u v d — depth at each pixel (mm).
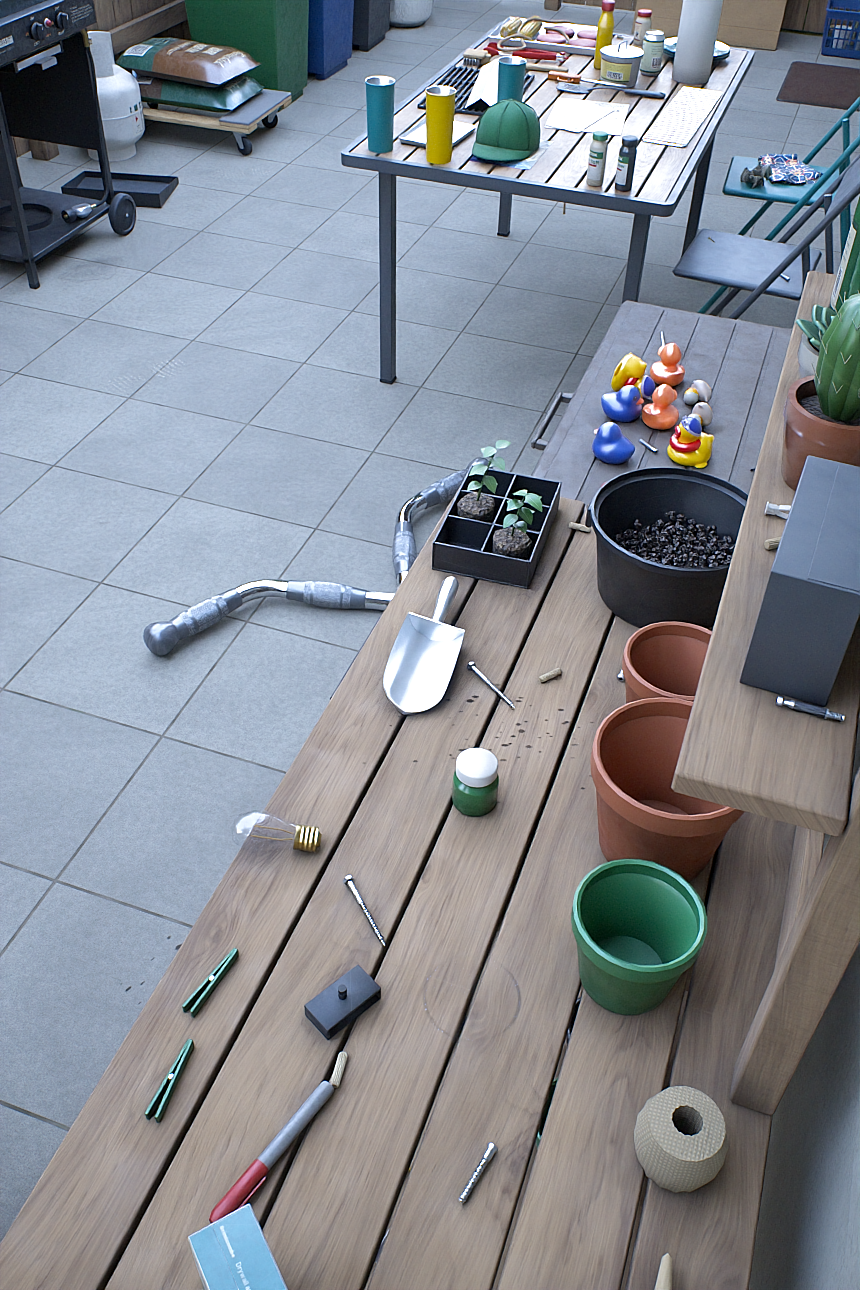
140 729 2428
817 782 722
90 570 2822
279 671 2573
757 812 722
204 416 3374
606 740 1111
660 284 4137
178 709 2475
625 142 2786
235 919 1078
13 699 2484
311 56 5732
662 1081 971
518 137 2982
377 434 3327
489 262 4236
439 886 1113
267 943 1060
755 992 1036
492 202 4671
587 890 1009
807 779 724
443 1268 856
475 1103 952
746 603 852
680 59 3521
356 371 3600
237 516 3007
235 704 2492
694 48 3479
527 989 1032
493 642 1380
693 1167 863
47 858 2172
